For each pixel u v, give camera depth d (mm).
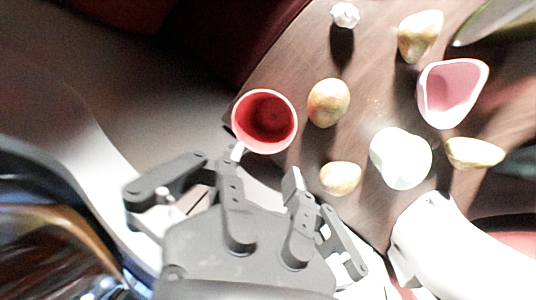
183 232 59
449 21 206
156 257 123
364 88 301
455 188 317
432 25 167
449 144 265
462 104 213
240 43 559
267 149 298
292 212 104
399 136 264
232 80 624
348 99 265
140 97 273
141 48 414
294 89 330
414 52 208
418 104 259
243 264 59
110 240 125
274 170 421
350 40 273
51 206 96
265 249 70
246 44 557
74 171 104
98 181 123
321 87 262
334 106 259
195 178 105
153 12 396
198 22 548
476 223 593
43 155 101
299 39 292
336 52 288
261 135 343
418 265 263
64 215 90
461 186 310
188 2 517
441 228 254
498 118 243
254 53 570
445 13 204
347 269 83
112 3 290
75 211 103
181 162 90
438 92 242
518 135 250
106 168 140
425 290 531
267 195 326
